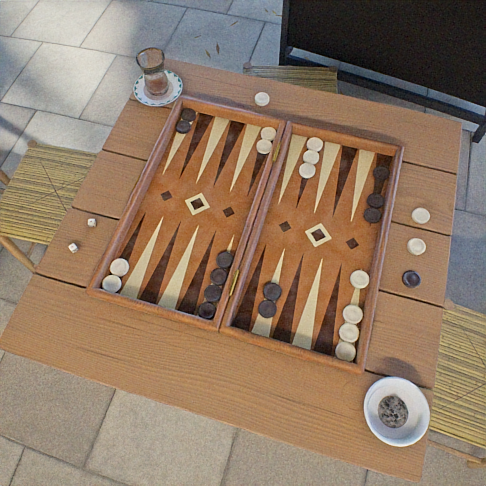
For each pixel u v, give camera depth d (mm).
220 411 687
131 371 715
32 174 1223
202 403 692
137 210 836
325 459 1230
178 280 774
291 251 795
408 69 1550
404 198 849
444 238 811
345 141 886
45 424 1278
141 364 719
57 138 1730
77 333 743
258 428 675
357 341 723
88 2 2096
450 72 1485
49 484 1207
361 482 1203
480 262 1481
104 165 891
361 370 680
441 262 790
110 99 1814
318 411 685
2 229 1149
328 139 895
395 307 755
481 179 1625
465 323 1026
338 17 1487
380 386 684
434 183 863
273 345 699
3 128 1759
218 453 1241
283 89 974
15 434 1265
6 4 2118
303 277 773
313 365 715
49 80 1868
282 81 1361
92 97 1820
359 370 680
